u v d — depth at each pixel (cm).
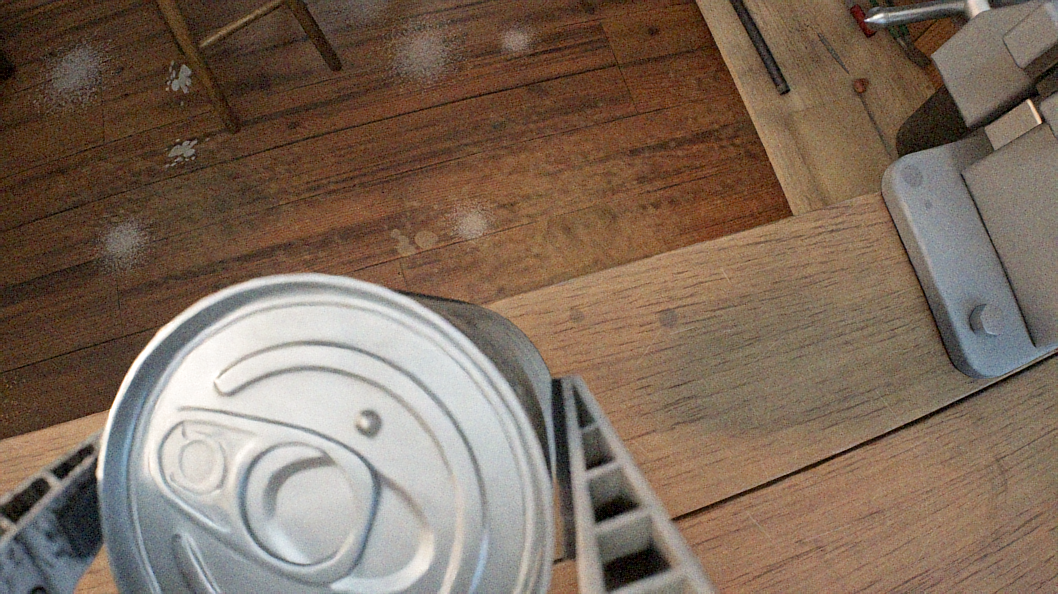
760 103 106.4
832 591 25.4
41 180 119.1
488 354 8.1
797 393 27.6
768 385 27.6
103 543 7.5
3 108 122.8
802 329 28.5
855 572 25.6
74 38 128.7
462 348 7.8
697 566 5.6
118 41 129.1
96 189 119.5
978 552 26.2
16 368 108.8
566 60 135.2
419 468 7.7
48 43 127.9
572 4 139.4
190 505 7.8
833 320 28.7
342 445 7.7
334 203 122.5
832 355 28.2
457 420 7.7
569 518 6.8
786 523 26.0
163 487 7.8
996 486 27.1
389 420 7.8
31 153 120.5
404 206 123.4
